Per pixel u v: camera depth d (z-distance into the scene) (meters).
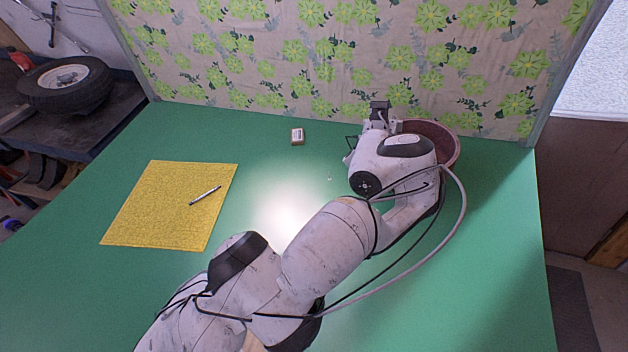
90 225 1.500
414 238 1.306
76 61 2.061
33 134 1.975
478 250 1.252
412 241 1.299
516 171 1.462
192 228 1.431
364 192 0.750
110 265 1.362
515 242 1.258
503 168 1.479
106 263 1.370
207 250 1.361
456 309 1.129
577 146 1.642
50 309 1.275
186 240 1.396
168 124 1.899
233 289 0.566
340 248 0.557
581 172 1.730
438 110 1.568
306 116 1.816
